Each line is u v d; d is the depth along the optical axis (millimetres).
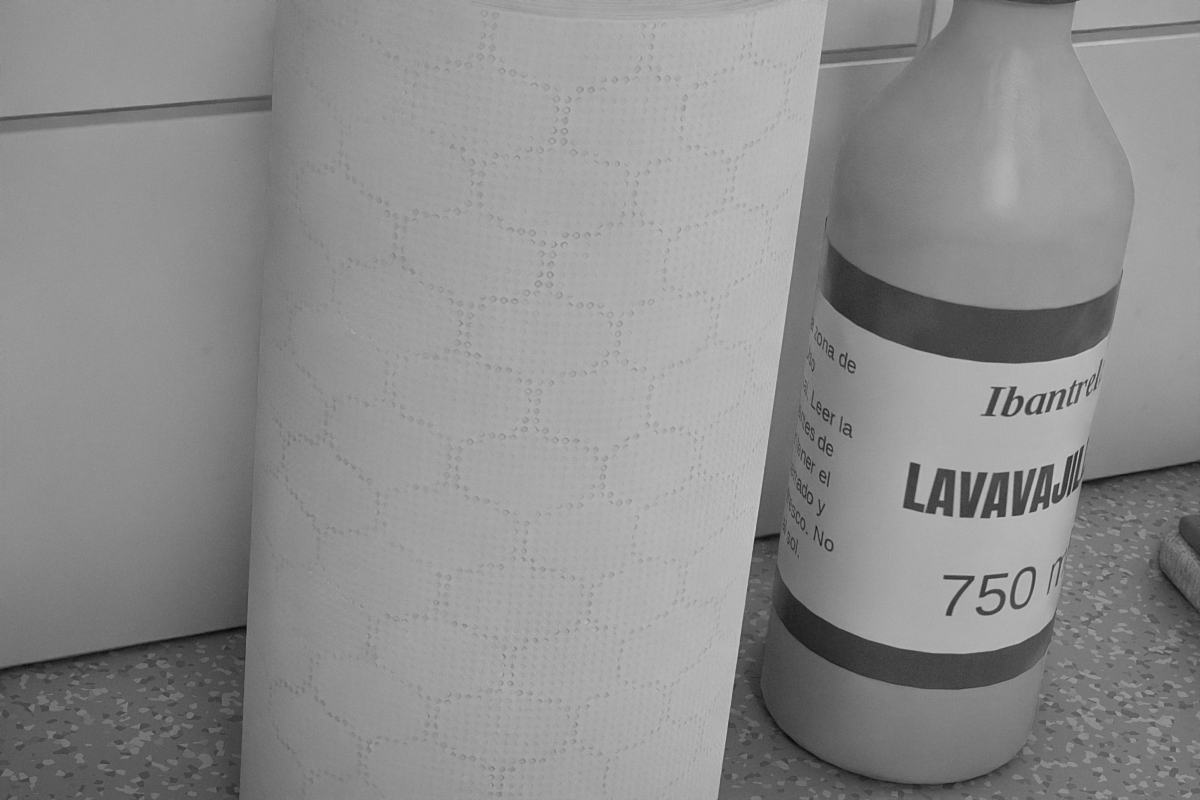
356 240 509
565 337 505
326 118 506
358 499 530
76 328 638
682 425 524
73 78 611
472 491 519
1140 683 720
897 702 652
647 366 513
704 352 520
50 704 661
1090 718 702
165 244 640
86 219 627
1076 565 775
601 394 512
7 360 634
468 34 481
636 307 506
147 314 645
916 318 612
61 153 617
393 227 502
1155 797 672
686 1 491
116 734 653
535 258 497
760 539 770
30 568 661
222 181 639
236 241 648
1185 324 808
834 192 631
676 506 532
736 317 524
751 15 493
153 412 658
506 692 538
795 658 667
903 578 638
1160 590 766
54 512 657
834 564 647
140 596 679
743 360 531
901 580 639
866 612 645
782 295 542
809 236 728
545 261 498
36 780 633
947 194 601
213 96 629
